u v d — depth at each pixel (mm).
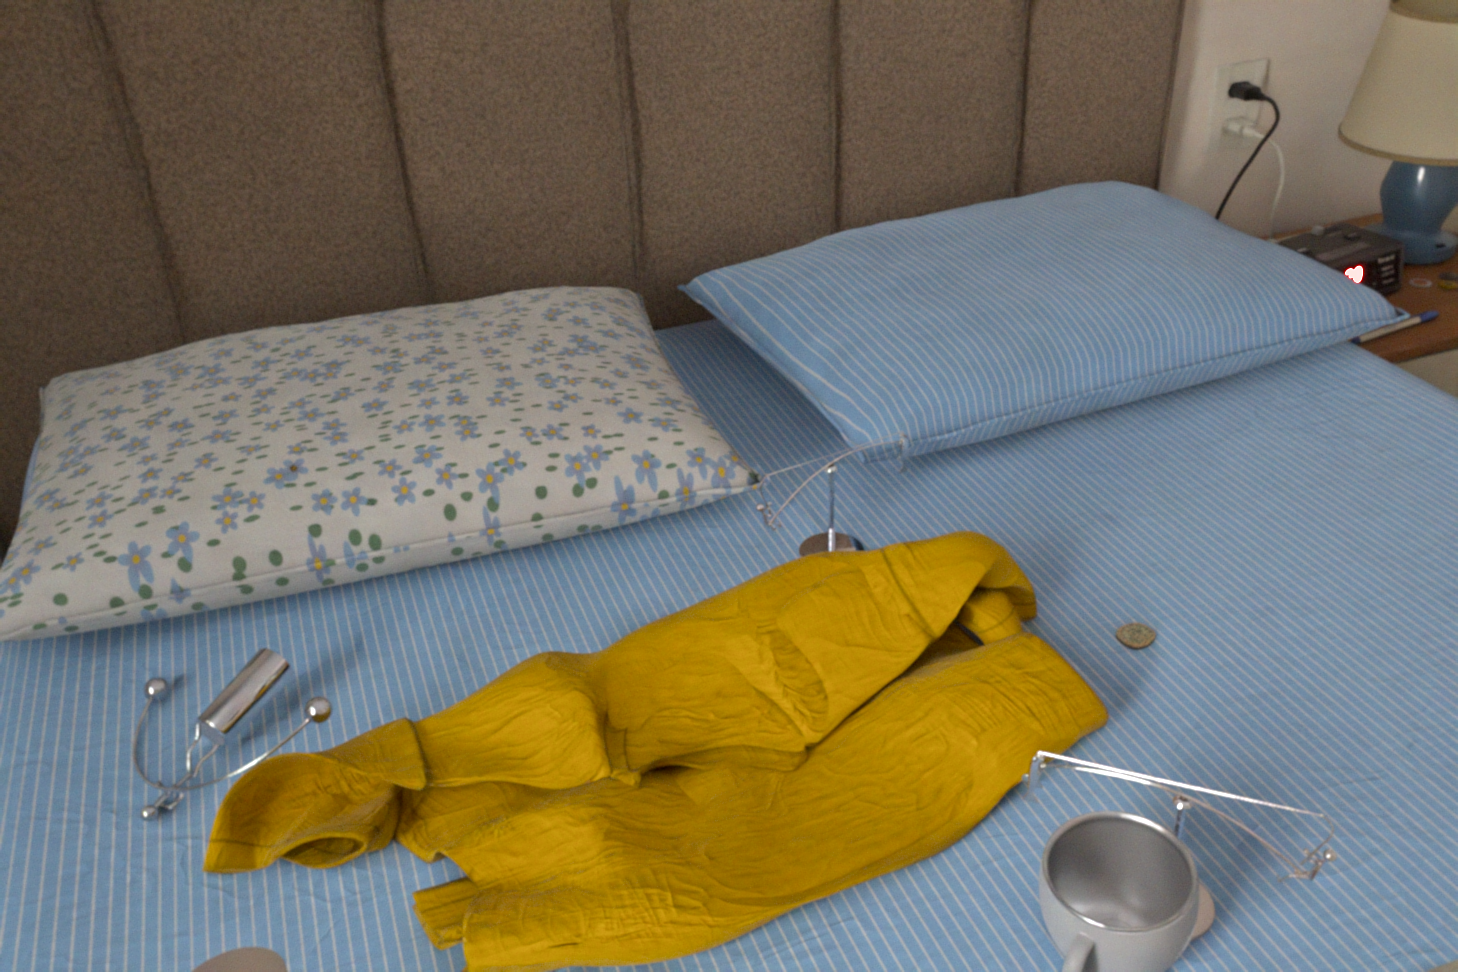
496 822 822
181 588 1023
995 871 825
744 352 1470
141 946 805
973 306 1265
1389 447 1237
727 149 1556
